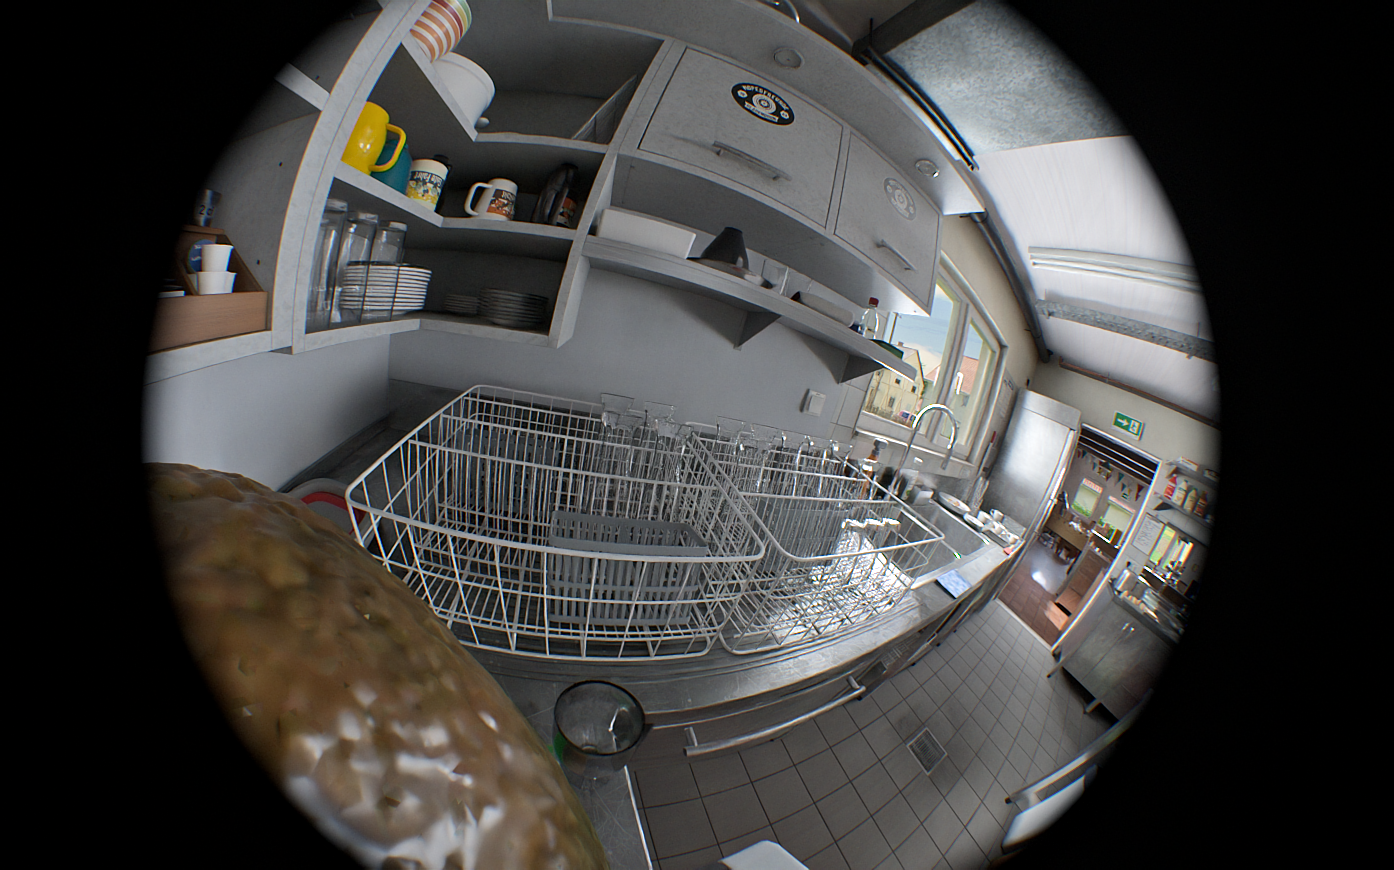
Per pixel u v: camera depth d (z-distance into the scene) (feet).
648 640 1.145
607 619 1.167
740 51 0.928
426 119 0.612
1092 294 1.771
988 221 2.452
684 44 0.913
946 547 2.899
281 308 0.314
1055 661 2.511
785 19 0.578
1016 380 5.149
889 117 1.061
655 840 1.149
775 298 1.779
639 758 1.519
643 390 2.792
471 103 0.765
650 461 1.843
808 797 1.670
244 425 0.457
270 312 0.278
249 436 0.496
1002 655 3.459
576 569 1.104
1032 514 4.349
